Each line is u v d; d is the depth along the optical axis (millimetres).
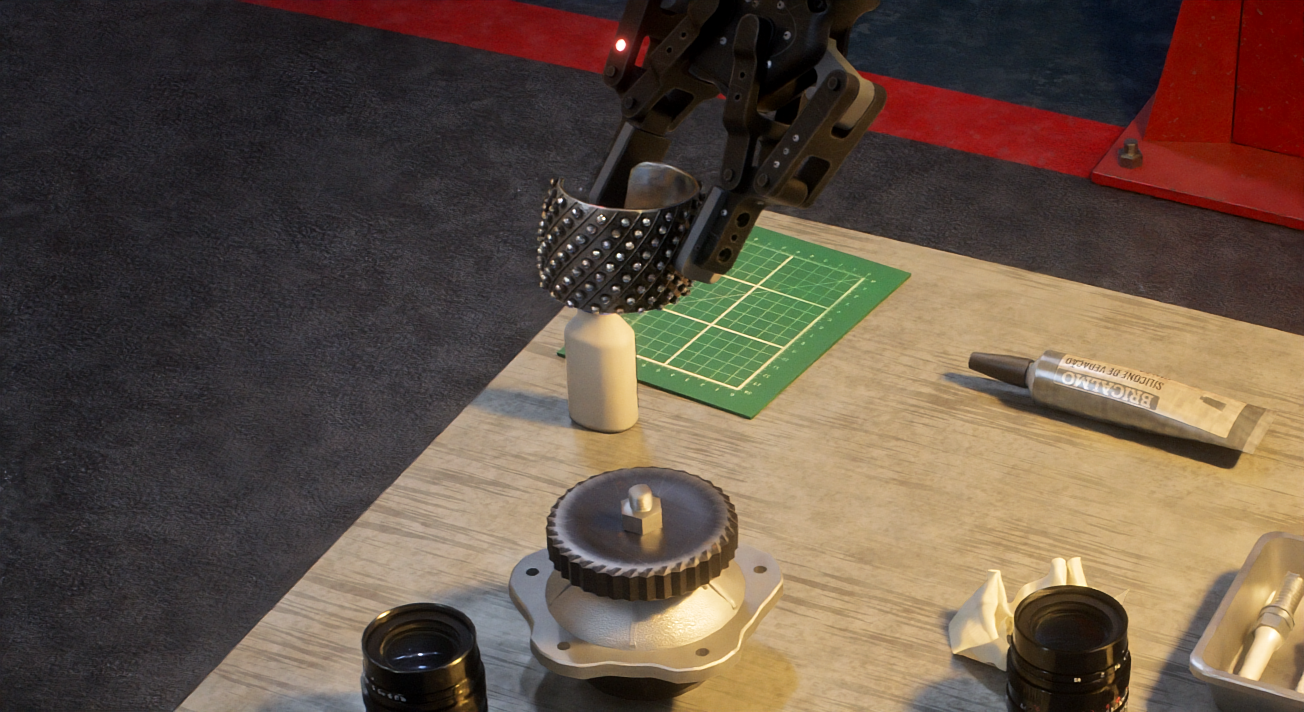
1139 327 1821
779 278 1853
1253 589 1591
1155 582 1627
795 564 1634
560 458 1707
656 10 1257
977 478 1698
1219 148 3769
